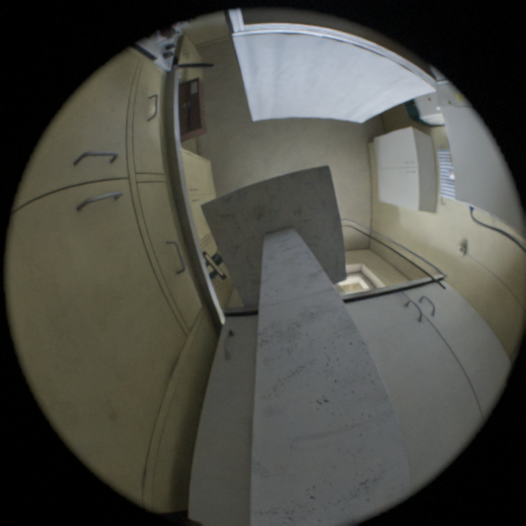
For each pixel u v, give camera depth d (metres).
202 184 1.221
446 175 0.590
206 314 0.596
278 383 0.111
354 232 2.358
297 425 0.076
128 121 0.156
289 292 0.214
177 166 0.376
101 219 0.171
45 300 0.056
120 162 0.186
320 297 0.185
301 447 0.061
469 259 0.588
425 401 0.180
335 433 0.063
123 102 0.105
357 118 0.821
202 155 1.819
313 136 1.699
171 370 0.318
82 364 0.097
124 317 0.218
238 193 0.459
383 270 1.817
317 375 0.107
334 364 0.109
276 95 0.595
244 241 0.531
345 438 0.057
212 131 1.648
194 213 1.078
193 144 1.569
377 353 0.373
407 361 0.309
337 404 0.081
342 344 0.122
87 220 0.139
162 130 0.295
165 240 0.382
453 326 0.314
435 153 0.627
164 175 0.357
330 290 0.189
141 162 0.251
